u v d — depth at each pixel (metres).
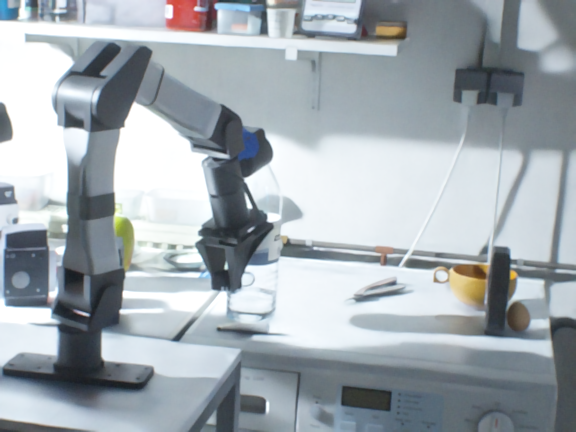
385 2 2.292
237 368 1.664
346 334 1.891
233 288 1.750
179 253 2.292
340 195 2.391
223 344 1.813
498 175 2.261
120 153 2.468
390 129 2.342
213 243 1.731
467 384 1.719
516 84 2.198
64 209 2.467
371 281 2.216
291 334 1.878
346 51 2.027
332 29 2.061
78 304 1.521
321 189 2.397
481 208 2.339
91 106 1.443
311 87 2.342
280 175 2.408
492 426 1.693
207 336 1.849
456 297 2.054
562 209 2.307
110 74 1.456
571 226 2.311
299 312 1.998
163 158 2.451
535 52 2.255
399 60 2.310
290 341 1.843
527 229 2.329
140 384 1.508
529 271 2.346
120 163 2.472
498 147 2.307
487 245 2.352
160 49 2.403
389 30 2.188
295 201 2.413
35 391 1.485
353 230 2.401
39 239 1.945
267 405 1.784
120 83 1.462
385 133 2.346
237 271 1.749
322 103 2.359
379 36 2.193
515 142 2.298
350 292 2.135
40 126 2.491
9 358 1.600
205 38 2.072
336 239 2.412
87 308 1.512
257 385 1.782
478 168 2.323
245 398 1.813
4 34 2.464
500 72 2.257
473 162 2.323
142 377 1.524
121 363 1.573
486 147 2.312
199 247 1.753
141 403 1.461
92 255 1.500
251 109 2.391
